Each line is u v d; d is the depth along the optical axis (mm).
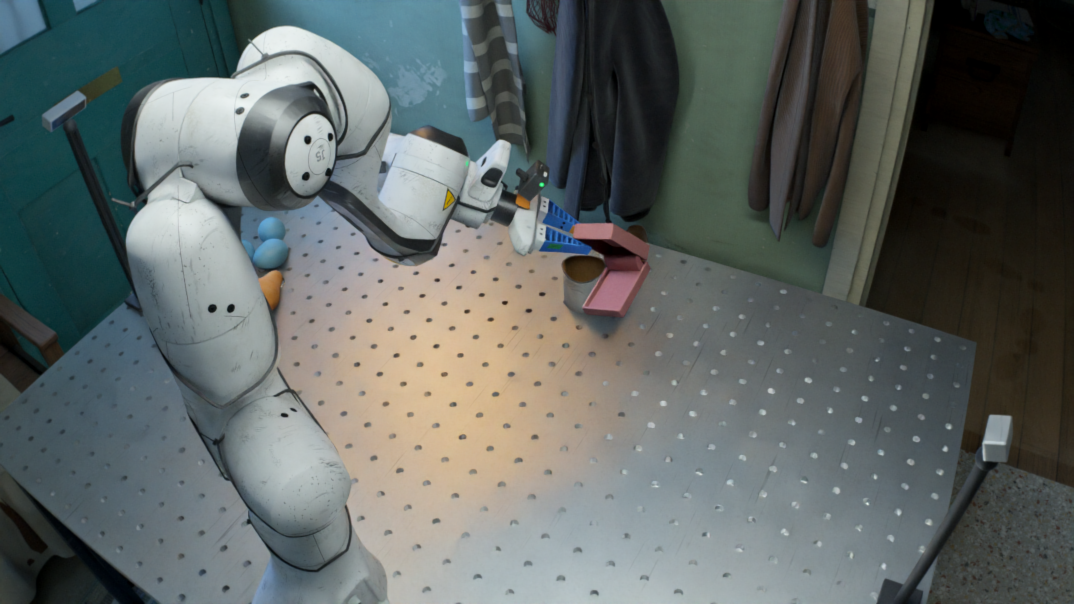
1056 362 2240
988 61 2984
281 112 591
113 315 1504
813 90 1440
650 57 1638
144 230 598
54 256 2093
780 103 1499
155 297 614
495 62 1917
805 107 1417
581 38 1556
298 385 1331
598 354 1345
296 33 684
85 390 1345
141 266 601
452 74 2081
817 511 1077
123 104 2150
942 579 1742
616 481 1147
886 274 2619
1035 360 2256
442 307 1459
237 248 648
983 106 3121
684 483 1135
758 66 1618
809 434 1183
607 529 1086
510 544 1078
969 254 2676
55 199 2042
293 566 880
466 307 1455
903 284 2575
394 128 2328
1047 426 2054
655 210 2016
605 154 1795
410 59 2122
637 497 1123
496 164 1055
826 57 1354
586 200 1874
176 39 2242
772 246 1891
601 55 1593
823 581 991
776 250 1892
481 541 1084
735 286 1454
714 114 1752
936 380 1241
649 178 1813
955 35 2993
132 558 1072
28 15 1777
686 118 1798
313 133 611
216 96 609
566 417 1245
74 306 2212
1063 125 3406
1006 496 1896
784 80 1462
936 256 2677
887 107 1502
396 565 1060
